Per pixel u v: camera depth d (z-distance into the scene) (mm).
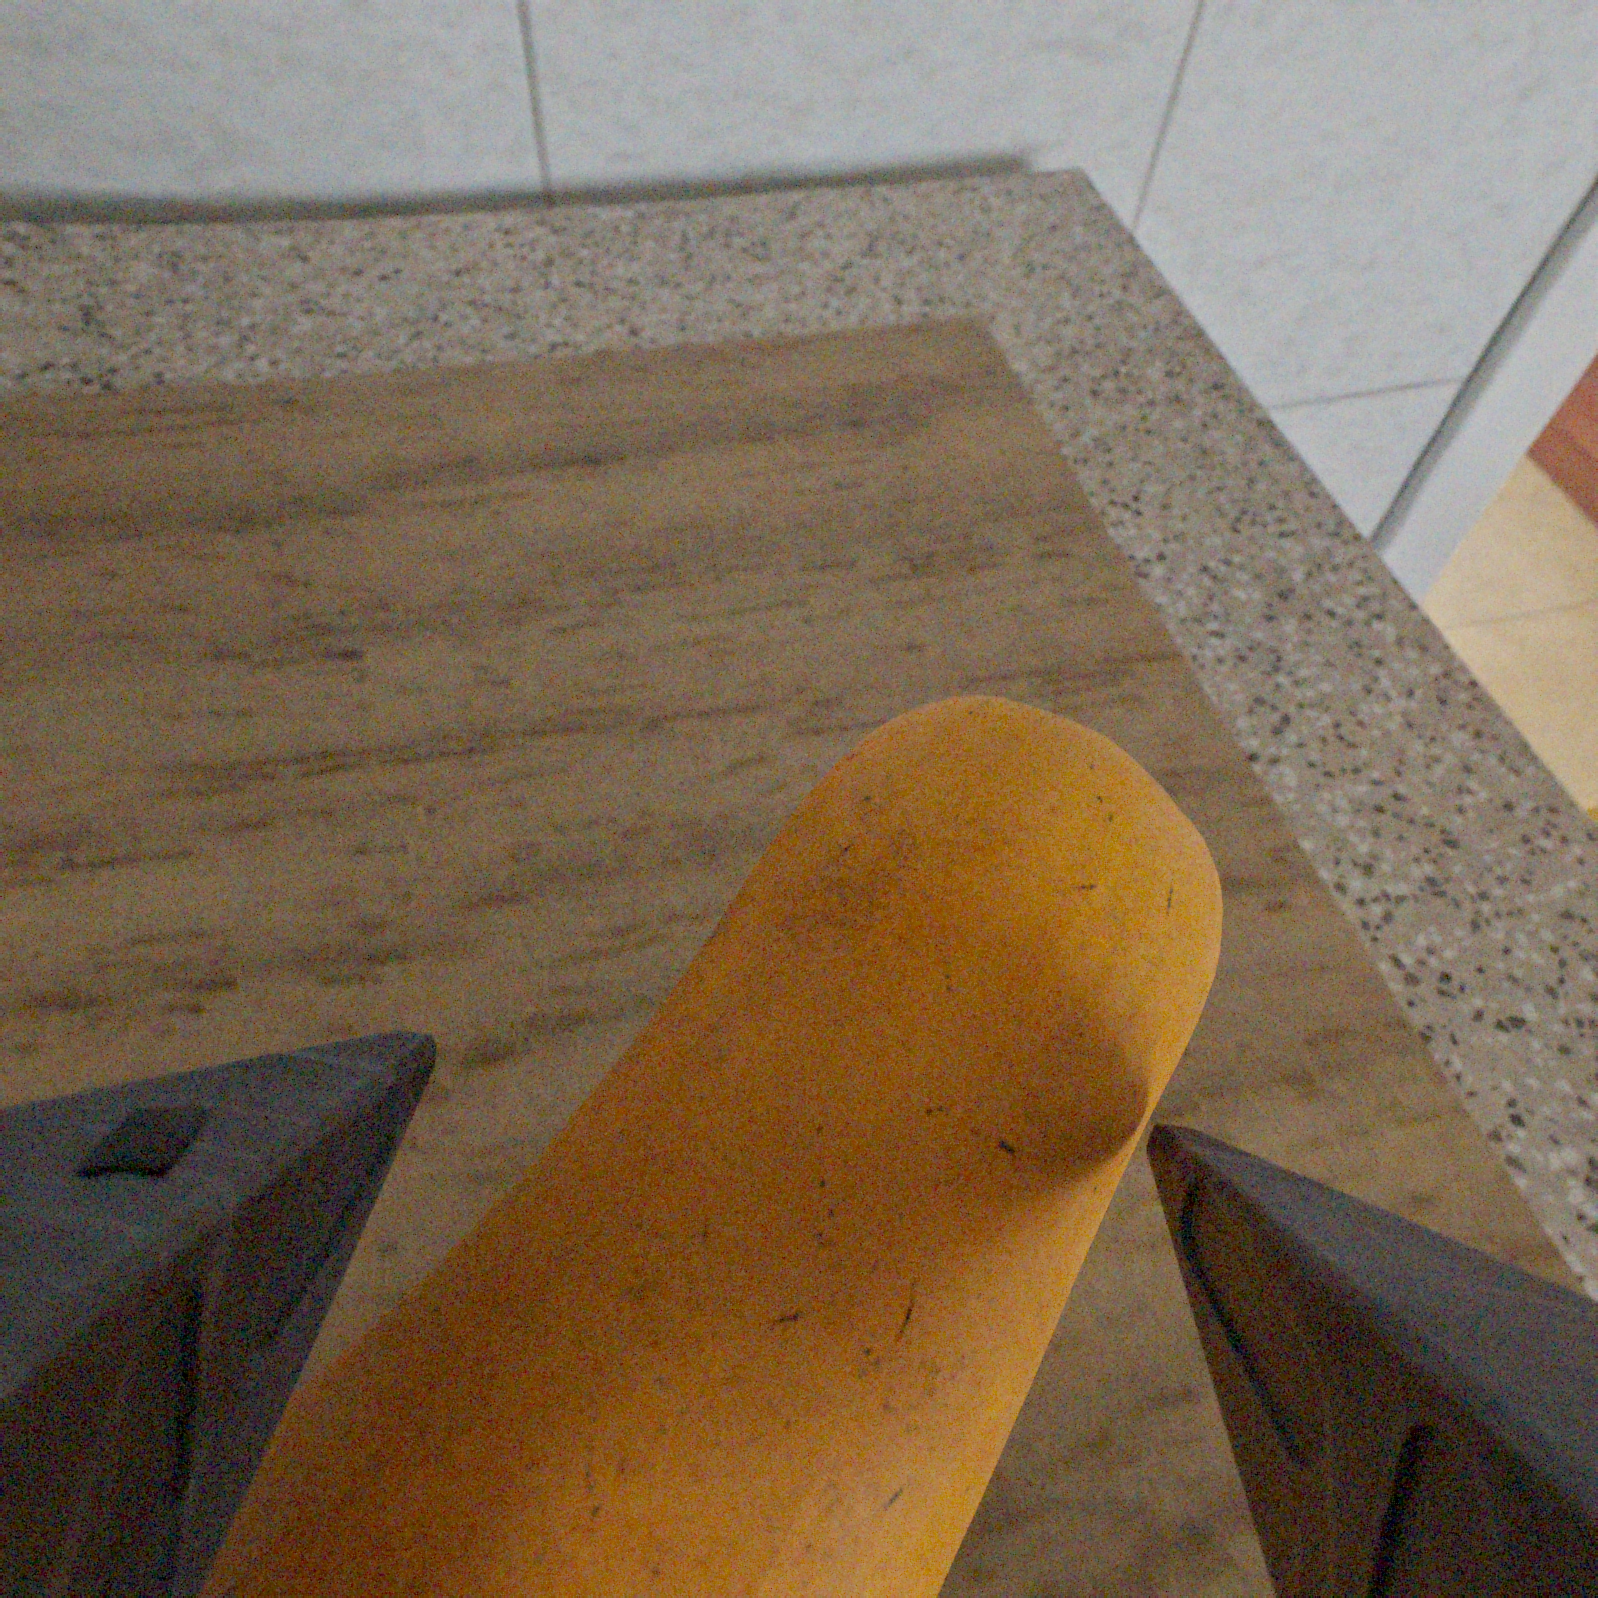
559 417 352
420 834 264
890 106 452
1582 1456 58
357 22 388
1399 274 587
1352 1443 73
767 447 352
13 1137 70
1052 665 308
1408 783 294
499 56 404
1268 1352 85
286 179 417
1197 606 326
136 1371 60
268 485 325
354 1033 236
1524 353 636
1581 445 1754
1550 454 1831
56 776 266
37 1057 229
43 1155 68
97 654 287
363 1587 78
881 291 405
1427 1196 232
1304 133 512
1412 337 623
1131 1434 204
